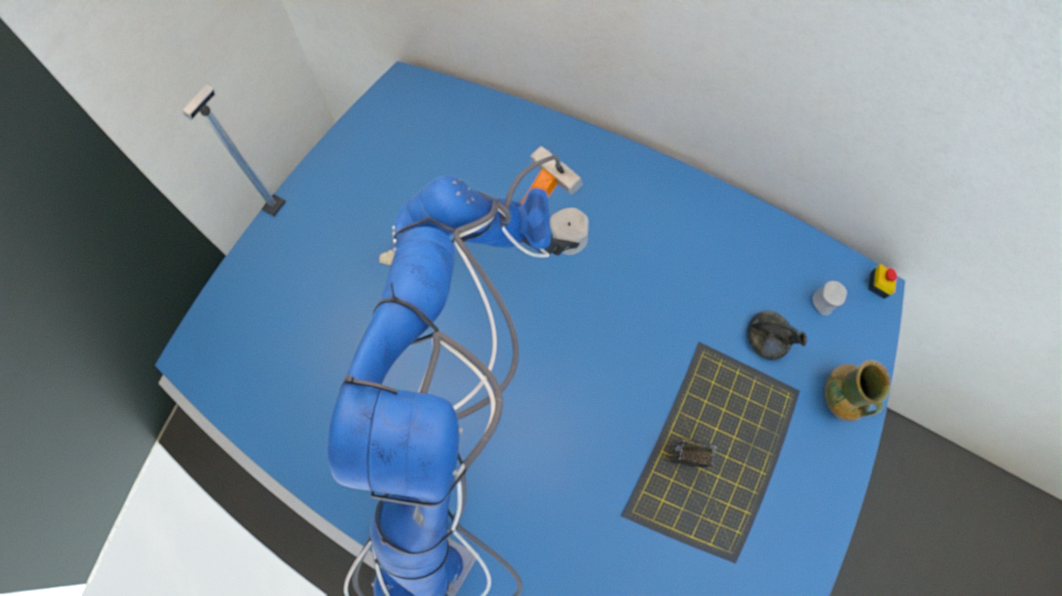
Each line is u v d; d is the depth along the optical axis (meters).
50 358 1.146
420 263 0.487
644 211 1.259
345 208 1.270
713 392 1.052
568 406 1.047
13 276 0.937
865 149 0.974
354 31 1.542
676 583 0.875
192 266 1.742
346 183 1.307
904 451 1.796
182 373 1.062
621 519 0.941
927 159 0.875
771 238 1.229
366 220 1.252
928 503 1.674
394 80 1.492
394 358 0.446
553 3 1.104
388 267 1.192
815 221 1.279
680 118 1.247
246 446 0.991
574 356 1.096
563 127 1.385
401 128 1.392
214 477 1.770
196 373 1.064
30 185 0.909
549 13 1.140
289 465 0.978
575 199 1.274
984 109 0.681
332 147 1.369
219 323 1.125
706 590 0.864
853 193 1.107
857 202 1.123
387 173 1.318
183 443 1.826
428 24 1.366
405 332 0.451
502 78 1.452
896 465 1.771
